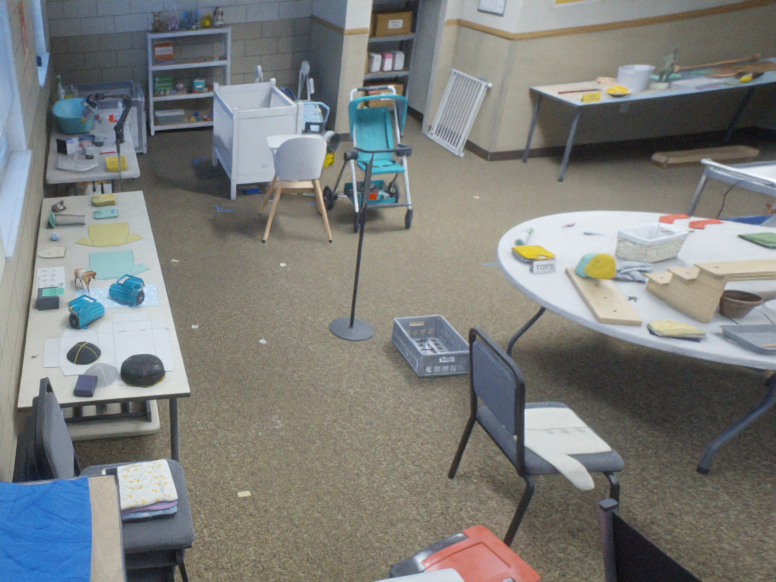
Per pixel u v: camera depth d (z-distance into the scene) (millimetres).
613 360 4197
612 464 2882
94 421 3870
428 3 8182
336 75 7849
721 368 4115
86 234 4459
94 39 8552
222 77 8836
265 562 3062
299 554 3089
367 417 3848
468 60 7421
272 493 3400
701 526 3194
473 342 3018
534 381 4055
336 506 3313
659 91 6355
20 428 3182
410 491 3374
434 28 8079
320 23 8244
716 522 3217
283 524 3235
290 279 5261
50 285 3871
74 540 1674
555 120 7038
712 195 6128
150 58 8337
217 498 3390
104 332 3400
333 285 5144
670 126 7145
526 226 4174
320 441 3699
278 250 5705
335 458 3586
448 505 3291
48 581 1585
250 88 7253
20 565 1637
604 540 2202
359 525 3211
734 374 4070
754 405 3855
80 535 1685
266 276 5324
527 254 3782
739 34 6795
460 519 3219
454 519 3220
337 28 7706
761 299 3204
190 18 8335
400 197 6523
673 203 6040
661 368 4121
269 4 8496
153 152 8192
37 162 5203
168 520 2419
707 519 3227
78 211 4812
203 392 4110
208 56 8705
